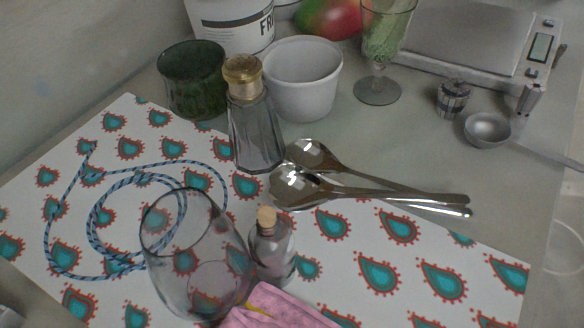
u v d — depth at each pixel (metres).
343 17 0.578
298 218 0.417
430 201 0.390
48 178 0.479
